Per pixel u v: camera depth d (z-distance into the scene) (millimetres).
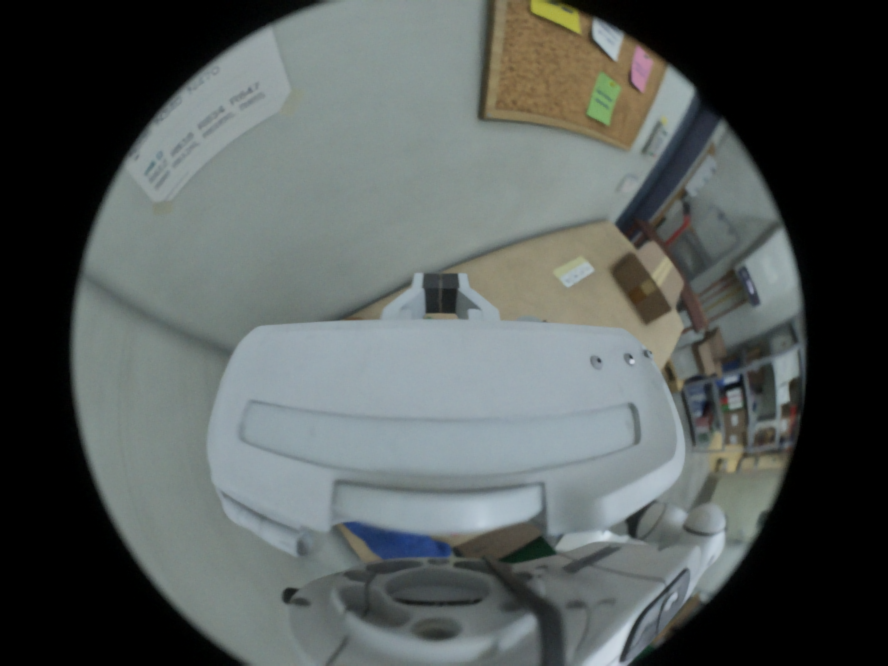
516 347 66
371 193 250
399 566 53
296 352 65
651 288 407
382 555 313
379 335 70
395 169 228
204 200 93
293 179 162
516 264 532
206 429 195
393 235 353
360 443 51
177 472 95
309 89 64
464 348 66
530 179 337
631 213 1013
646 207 850
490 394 57
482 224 435
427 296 105
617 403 52
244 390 55
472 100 145
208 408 219
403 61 69
